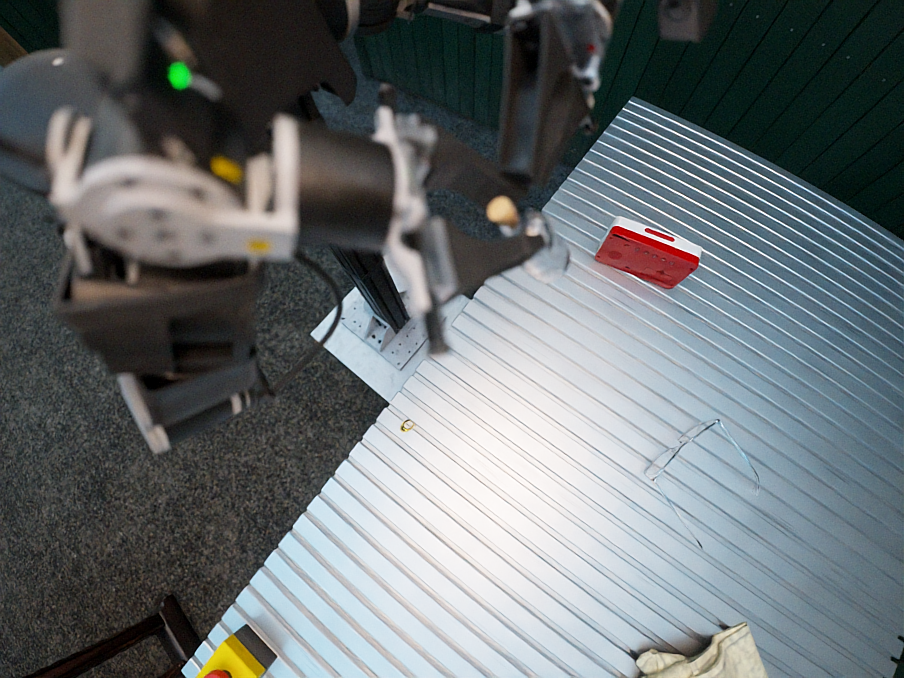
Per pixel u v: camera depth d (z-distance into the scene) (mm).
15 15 1531
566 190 652
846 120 845
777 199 635
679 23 195
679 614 417
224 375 215
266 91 255
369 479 499
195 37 78
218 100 120
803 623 408
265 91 254
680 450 487
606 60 1157
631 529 467
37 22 1642
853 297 557
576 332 555
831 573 416
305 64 265
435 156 184
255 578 457
